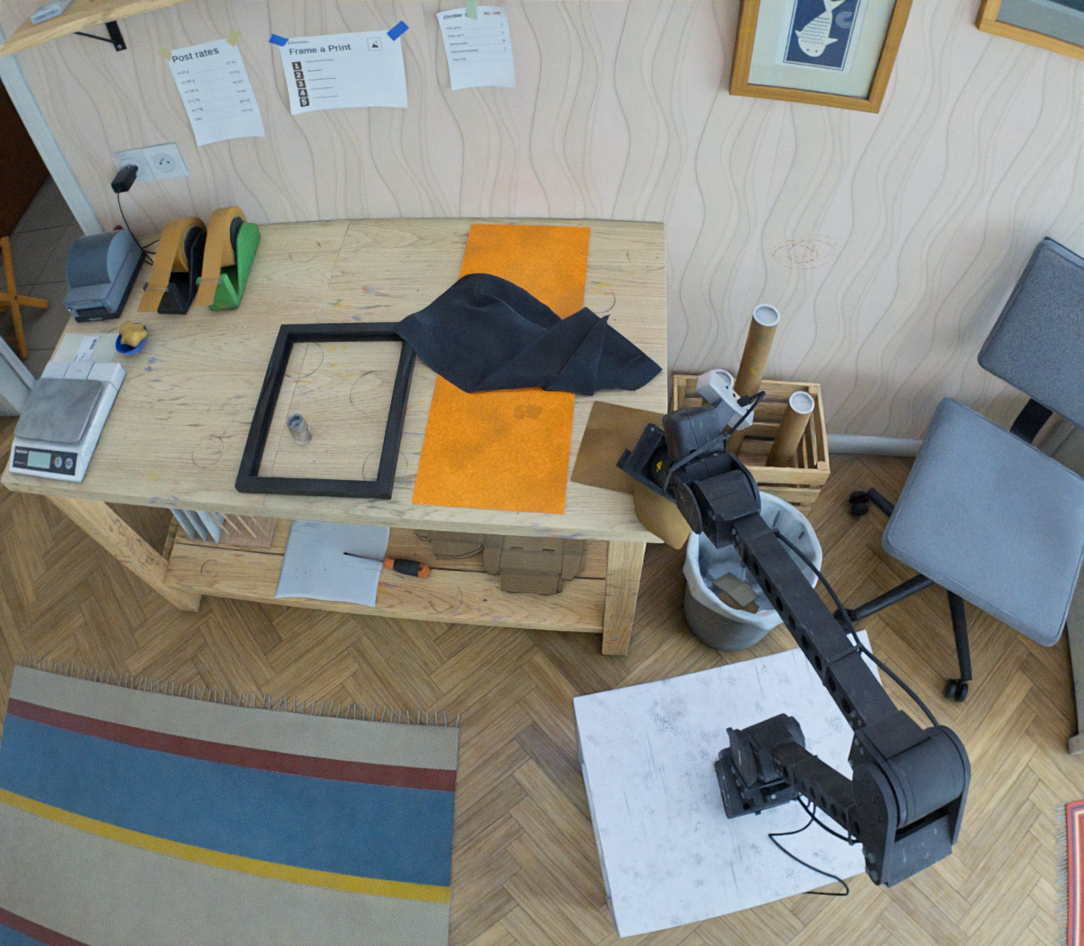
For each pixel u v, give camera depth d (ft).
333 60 3.581
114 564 6.151
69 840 4.834
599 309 4.167
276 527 5.595
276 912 4.691
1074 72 3.069
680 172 4.169
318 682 5.645
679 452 2.915
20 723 5.325
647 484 3.305
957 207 4.088
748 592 5.800
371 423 3.841
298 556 5.465
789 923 4.628
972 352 5.241
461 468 3.690
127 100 3.711
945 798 1.676
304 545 5.509
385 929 4.665
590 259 4.359
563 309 4.163
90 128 3.865
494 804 5.176
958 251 4.398
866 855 1.813
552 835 5.053
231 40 3.423
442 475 3.673
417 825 5.075
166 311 4.259
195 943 4.504
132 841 4.890
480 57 3.569
